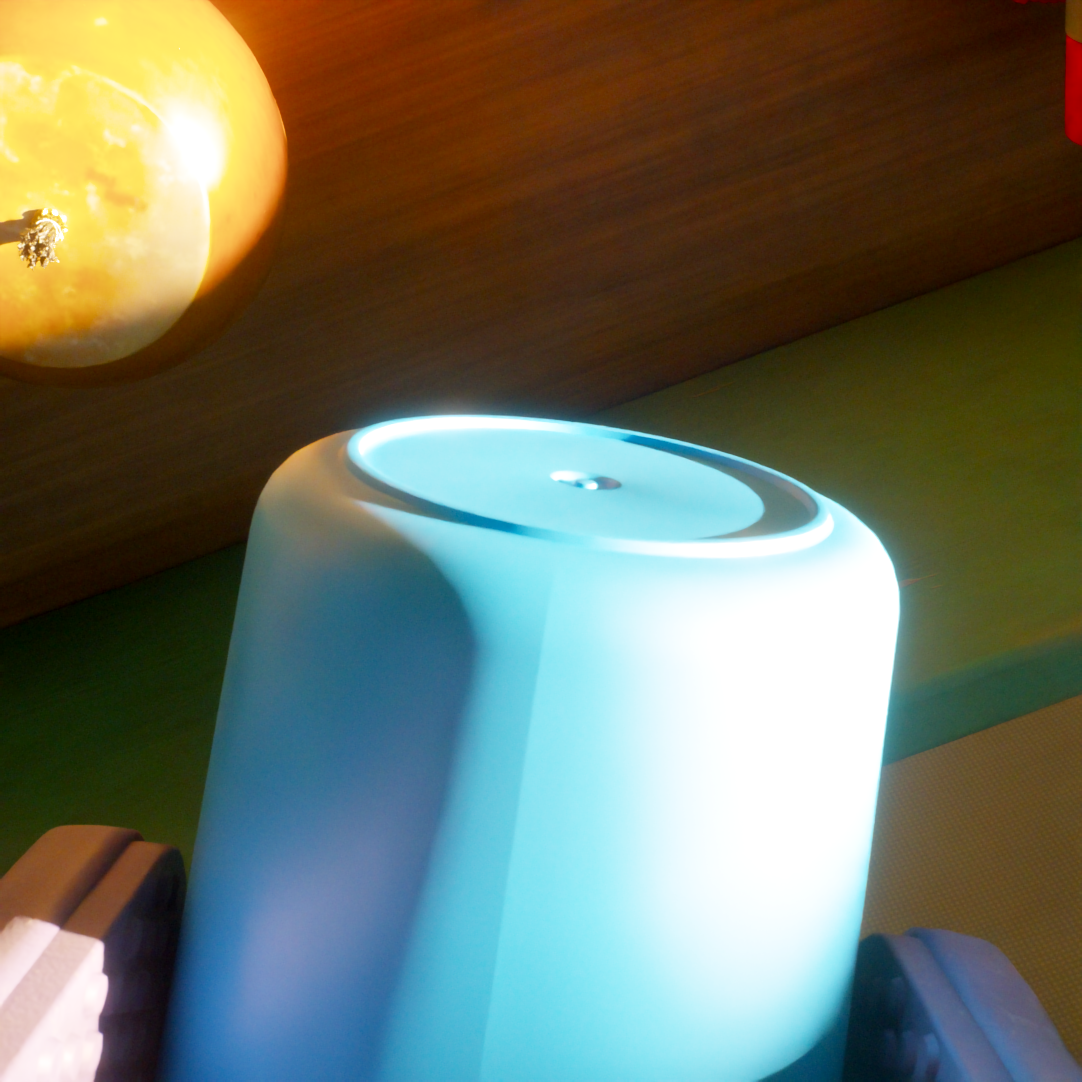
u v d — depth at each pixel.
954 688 0.223
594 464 0.108
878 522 0.260
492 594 0.080
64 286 0.225
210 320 0.239
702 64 0.292
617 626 0.080
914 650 0.229
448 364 0.317
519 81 0.286
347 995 0.086
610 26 0.284
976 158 0.315
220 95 0.223
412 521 0.086
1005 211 0.323
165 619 0.310
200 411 0.312
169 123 0.215
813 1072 0.093
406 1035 0.086
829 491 0.273
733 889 0.085
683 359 0.328
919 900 0.499
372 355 0.313
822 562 0.090
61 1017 0.082
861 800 0.093
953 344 0.305
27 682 0.306
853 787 0.091
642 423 0.318
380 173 0.291
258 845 0.090
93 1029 0.090
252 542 0.095
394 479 0.095
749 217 0.312
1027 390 0.281
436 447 0.106
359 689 0.084
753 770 0.084
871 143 0.308
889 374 0.303
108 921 0.093
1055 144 0.316
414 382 0.318
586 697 0.080
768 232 0.315
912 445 0.278
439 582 0.081
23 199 0.217
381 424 0.108
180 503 0.323
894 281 0.327
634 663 0.080
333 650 0.085
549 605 0.080
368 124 0.285
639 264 0.313
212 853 0.095
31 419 0.306
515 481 0.099
